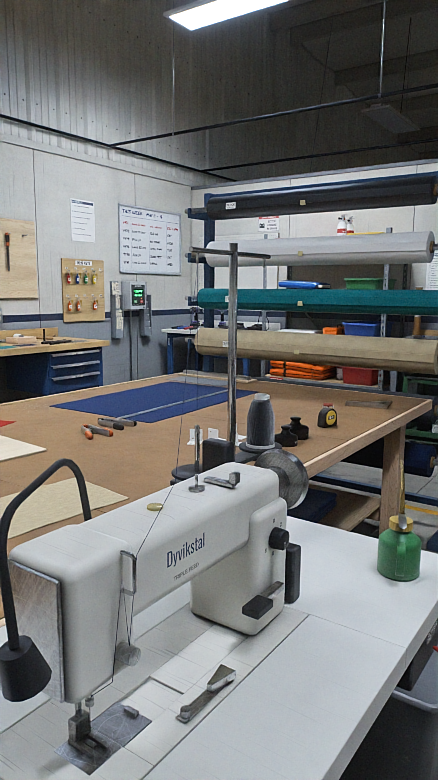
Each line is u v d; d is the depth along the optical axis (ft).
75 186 17.087
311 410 8.615
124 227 18.849
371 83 30.480
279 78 25.635
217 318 21.499
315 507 8.876
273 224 19.684
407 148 39.769
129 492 5.086
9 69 15.000
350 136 32.197
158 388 10.399
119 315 18.823
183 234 21.317
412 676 3.127
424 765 4.602
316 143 28.879
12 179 15.377
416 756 4.608
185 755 2.222
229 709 2.467
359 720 2.412
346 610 3.238
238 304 11.967
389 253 10.021
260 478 2.979
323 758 2.213
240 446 4.382
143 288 19.273
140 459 6.073
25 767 2.160
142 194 19.381
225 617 3.031
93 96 17.336
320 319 19.164
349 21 24.292
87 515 2.492
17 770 2.147
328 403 8.623
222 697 2.539
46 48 15.836
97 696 2.539
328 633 3.019
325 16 23.311
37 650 1.814
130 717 2.417
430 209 16.768
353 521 8.916
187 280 21.778
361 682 2.644
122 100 18.287
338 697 2.545
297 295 11.172
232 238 20.581
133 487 5.215
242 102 23.545
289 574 3.260
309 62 27.505
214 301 12.254
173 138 20.318
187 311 21.966
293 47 26.330
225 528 2.697
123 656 2.107
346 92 31.179
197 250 3.526
